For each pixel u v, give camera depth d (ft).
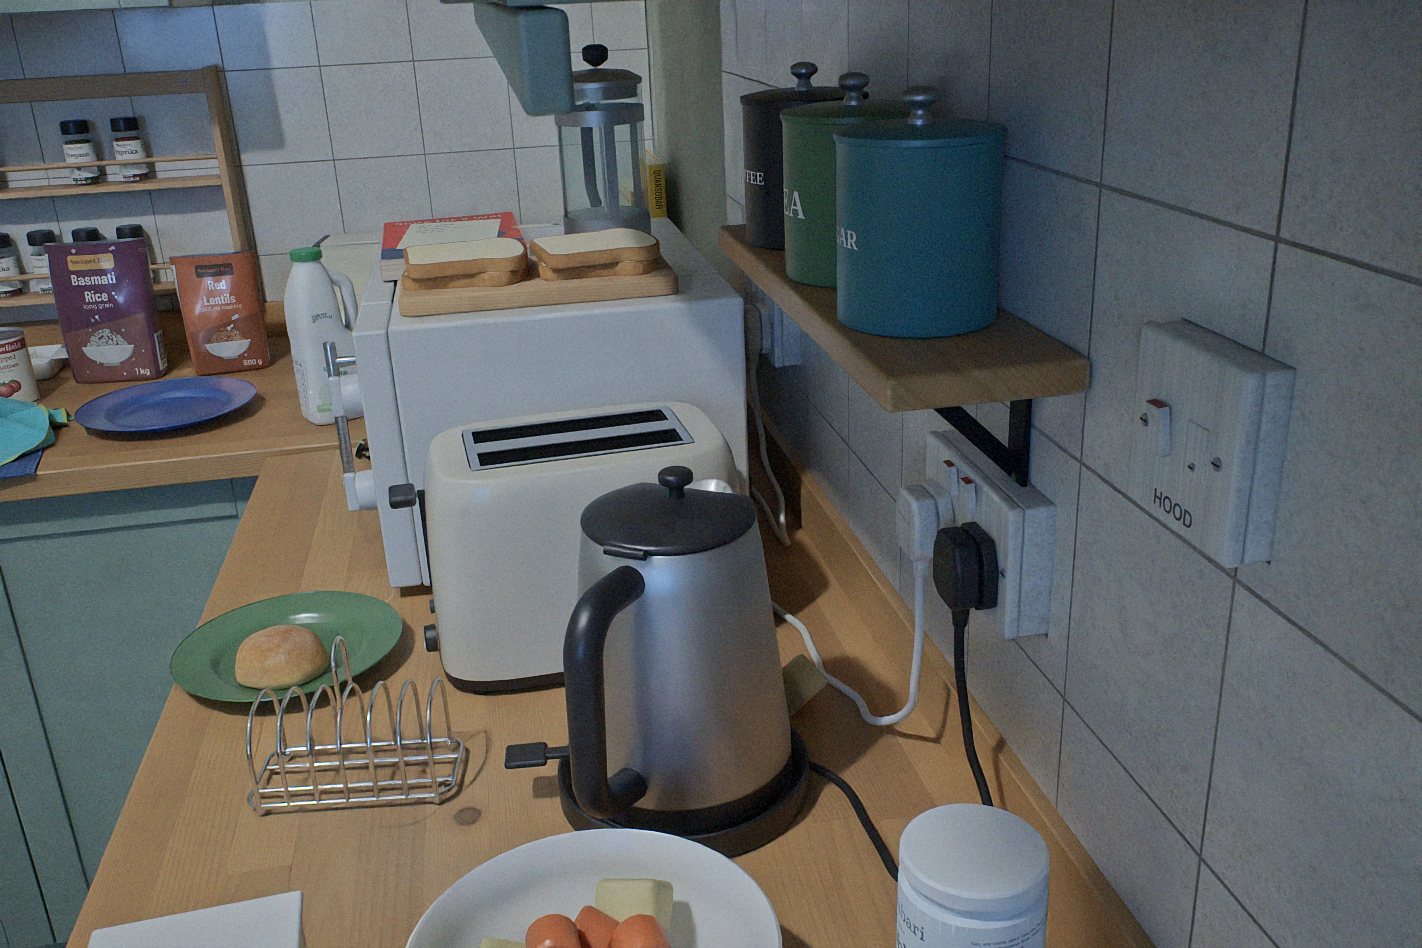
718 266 5.765
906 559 3.362
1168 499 1.848
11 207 6.722
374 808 2.984
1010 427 2.525
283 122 6.820
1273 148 1.630
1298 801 1.729
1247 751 1.840
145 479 5.351
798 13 3.848
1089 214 2.142
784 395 4.600
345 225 7.070
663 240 4.733
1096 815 2.369
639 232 4.120
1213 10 1.727
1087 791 2.397
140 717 5.894
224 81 6.695
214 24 6.590
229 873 2.784
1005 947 1.928
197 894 2.723
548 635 3.386
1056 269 2.289
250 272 6.397
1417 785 1.490
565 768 2.987
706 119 5.669
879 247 2.293
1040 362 2.165
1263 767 1.804
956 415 2.455
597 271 3.902
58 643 5.693
